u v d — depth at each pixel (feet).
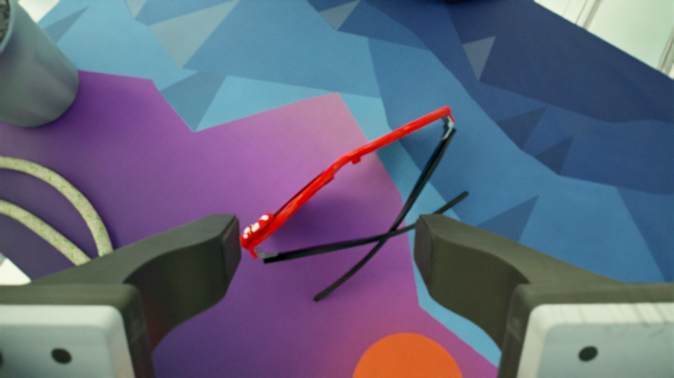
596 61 0.760
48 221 0.687
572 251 0.664
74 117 0.740
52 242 0.657
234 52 0.773
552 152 0.711
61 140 0.728
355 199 0.692
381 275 0.657
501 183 0.697
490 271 0.310
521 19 0.787
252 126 0.731
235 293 0.652
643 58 0.765
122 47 0.780
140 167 0.712
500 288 0.301
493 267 0.307
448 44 0.773
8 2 0.587
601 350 0.171
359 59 0.766
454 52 0.768
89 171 0.711
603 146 0.713
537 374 0.175
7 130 0.735
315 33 0.783
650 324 0.167
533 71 0.755
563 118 0.729
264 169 0.709
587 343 0.169
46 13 0.804
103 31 0.790
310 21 0.790
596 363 0.173
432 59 0.764
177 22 0.794
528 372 0.181
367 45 0.774
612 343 0.170
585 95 0.741
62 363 0.169
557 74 0.753
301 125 0.730
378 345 0.628
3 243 0.678
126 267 0.277
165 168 0.711
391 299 0.647
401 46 0.773
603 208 0.683
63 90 0.710
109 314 0.171
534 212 0.682
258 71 0.761
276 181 0.702
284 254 0.563
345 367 0.620
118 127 0.734
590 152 0.710
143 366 0.198
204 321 0.641
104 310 0.172
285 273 0.660
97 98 0.750
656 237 0.668
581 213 0.681
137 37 0.785
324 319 0.640
